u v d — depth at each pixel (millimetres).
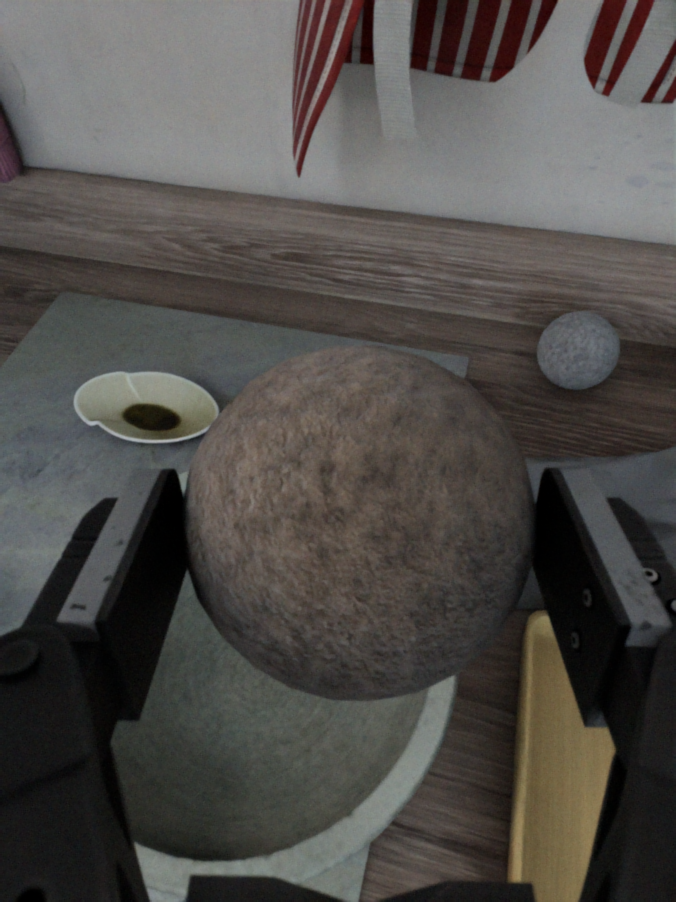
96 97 561
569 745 376
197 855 298
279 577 91
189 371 578
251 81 513
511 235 540
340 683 98
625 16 408
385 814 292
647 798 55
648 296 547
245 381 567
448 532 90
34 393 568
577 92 456
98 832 54
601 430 523
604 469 492
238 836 313
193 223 617
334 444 91
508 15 422
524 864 341
